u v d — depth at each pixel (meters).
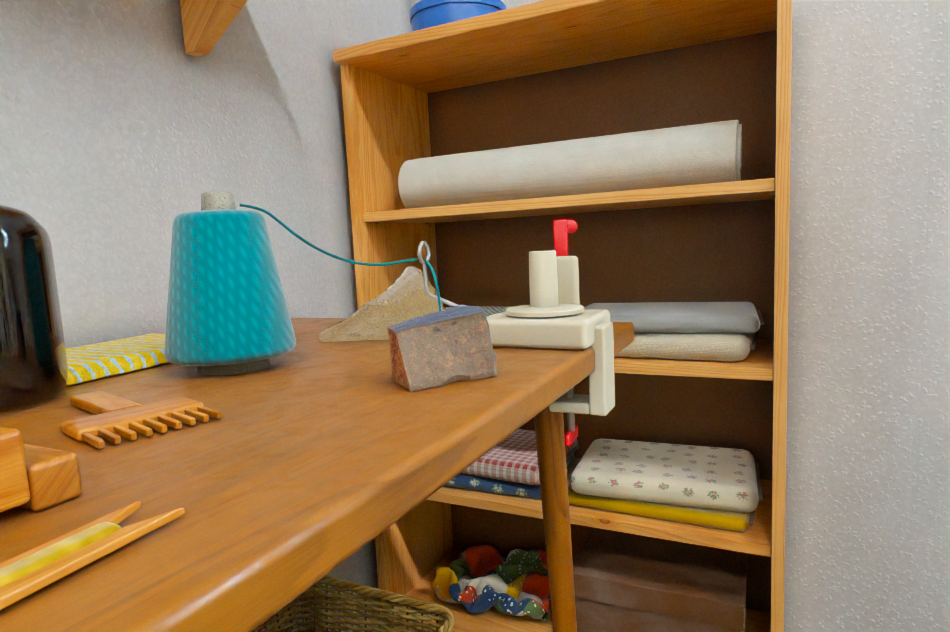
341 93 1.200
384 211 1.180
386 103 1.271
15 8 0.691
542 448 0.784
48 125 0.723
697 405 1.237
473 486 1.201
